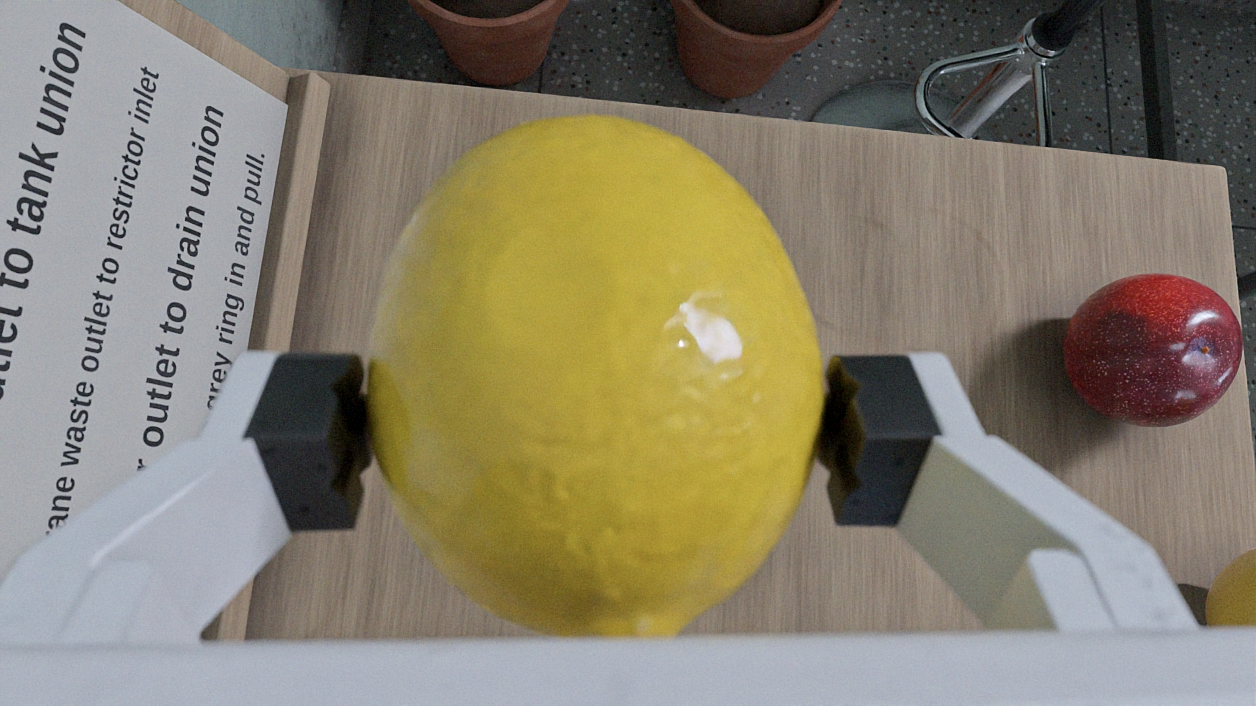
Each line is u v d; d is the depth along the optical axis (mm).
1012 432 371
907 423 99
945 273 384
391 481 100
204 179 317
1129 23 1344
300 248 343
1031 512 88
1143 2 1143
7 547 252
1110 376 334
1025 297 385
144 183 296
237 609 310
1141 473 372
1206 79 1335
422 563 337
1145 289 332
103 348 280
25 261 260
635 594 94
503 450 87
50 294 266
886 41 1297
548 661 66
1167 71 1106
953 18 1317
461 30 1023
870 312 377
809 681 65
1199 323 319
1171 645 68
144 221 295
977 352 377
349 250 362
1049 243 392
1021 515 89
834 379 109
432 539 98
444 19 1010
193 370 310
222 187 324
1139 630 71
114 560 79
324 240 362
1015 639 69
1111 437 374
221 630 304
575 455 86
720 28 1035
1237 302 394
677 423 87
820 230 383
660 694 63
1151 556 84
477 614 335
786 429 96
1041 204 396
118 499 85
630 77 1246
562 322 88
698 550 93
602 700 63
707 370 89
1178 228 400
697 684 64
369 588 334
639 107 388
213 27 324
